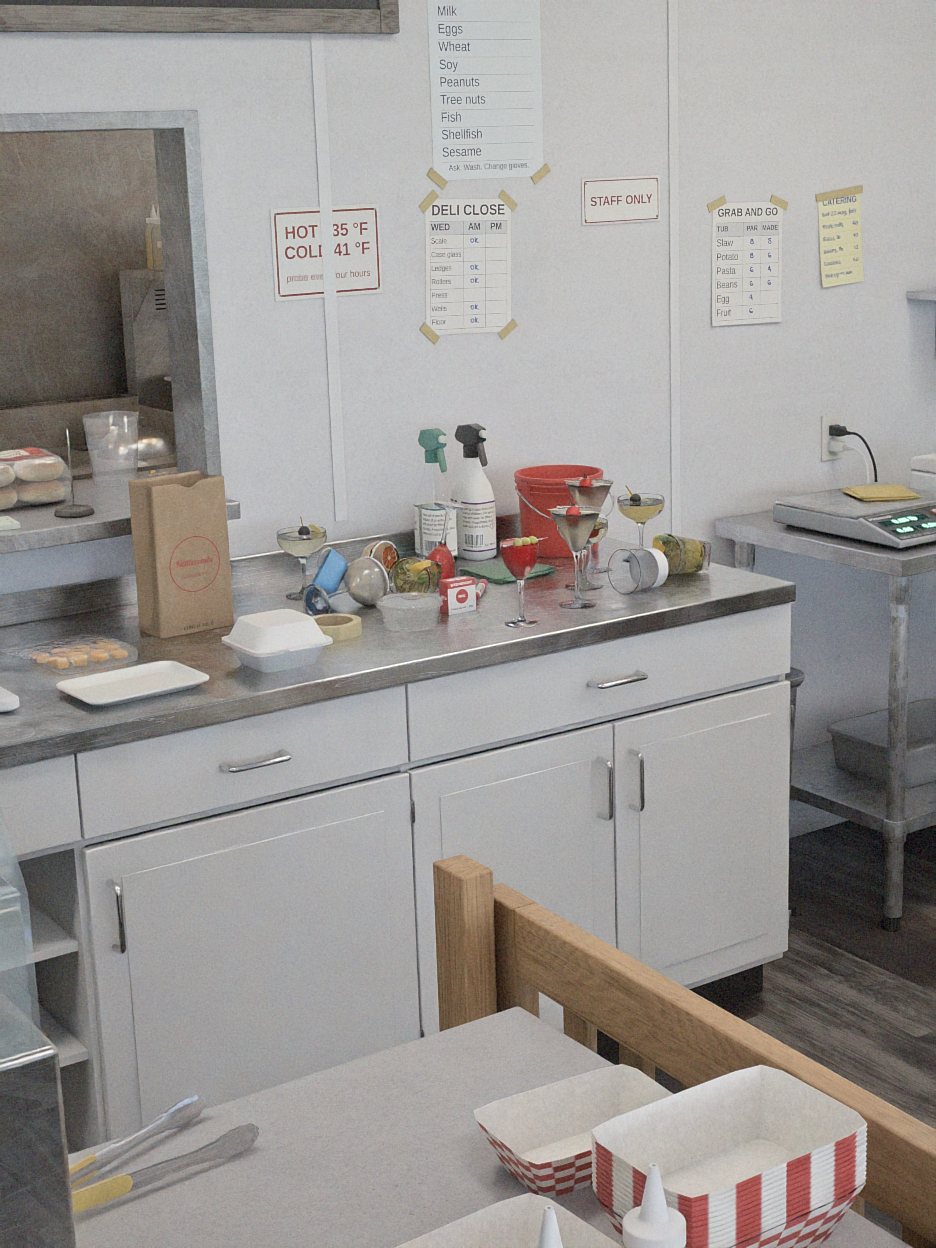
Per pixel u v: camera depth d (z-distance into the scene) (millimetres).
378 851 3239
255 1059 3178
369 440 3916
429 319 3940
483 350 4032
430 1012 3372
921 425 4820
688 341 4341
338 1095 1730
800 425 4586
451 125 3883
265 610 3585
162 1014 3061
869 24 4468
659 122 4178
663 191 4220
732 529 4407
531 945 1969
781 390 4530
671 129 4195
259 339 3732
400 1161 1614
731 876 3725
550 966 1942
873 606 4846
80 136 5626
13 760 2826
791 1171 1402
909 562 3981
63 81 3416
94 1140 3090
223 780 3046
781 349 4505
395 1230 1511
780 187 4409
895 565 3986
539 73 3978
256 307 3715
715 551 4508
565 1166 1530
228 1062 3149
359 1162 1614
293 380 3791
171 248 3681
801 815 4825
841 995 3926
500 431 4096
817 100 4422
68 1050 3045
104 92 3463
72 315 5716
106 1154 1609
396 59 3785
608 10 4047
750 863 3748
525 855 3423
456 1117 1684
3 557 3522
